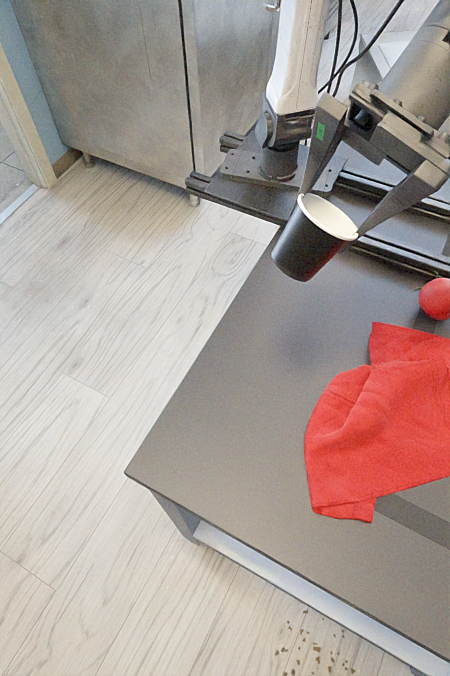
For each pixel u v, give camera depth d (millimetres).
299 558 512
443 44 303
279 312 688
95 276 1634
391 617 480
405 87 314
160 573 1130
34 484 1252
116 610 1090
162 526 1187
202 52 1258
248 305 696
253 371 637
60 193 1870
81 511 1211
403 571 502
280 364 641
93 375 1424
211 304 1557
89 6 1282
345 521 531
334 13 2132
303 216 367
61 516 1206
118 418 1347
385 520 530
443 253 741
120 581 1122
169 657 1039
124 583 1120
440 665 830
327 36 2447
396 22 2543
